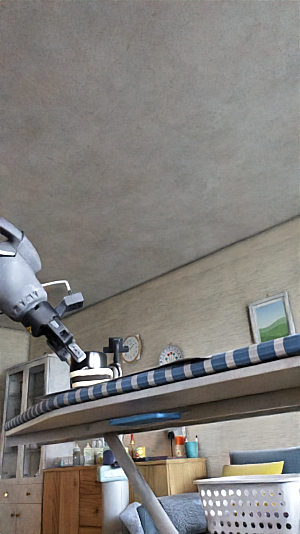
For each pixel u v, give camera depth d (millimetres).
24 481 3826
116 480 2622
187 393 572
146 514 2114
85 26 1627
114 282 3908
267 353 466
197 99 1991
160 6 1575
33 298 946
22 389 4260
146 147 2270
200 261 3548
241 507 1826
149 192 2648
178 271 3692
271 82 1928
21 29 1622
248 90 1961
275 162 2456
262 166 2482
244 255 3256
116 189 2598
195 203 2794
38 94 1906
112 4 1556
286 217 3034
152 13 1597
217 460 2943
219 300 3303
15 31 1628
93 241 3175
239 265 3263
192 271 3580
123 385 606
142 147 2268
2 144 2181
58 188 2551
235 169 2492
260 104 2044
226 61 1811
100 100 1960
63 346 910
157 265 3632
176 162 2400
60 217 2845
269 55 1797
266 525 1741
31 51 1709
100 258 3441
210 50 1757
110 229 3031
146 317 3811
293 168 2519
